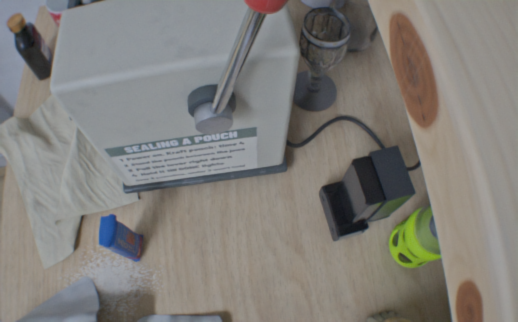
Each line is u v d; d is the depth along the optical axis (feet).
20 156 1.919
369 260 1.777
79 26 1.121
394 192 1.413
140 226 1.830
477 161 0.181
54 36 2.259
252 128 1.458
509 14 0.218
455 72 0.198
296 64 1.139
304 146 1.981
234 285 1.737
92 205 1.840
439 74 0.204
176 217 1.848
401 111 2.060
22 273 1.726
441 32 0.208
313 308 1.700
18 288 1.697
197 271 1.758
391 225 1.837
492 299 0.165
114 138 1.361
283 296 1.720
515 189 0.174
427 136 0.229
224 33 1.100
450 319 1.664
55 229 1.810
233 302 1.709
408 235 1.551
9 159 1.916
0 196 4.930
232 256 1.785
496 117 0.188
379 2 0.271
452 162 0.202
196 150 1.556
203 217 1.849
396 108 2.067
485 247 0.172
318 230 1.830
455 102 0.194
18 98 2.093
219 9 1.135
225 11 1.131
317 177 1.923
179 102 1.223
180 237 1.814
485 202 0.174
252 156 1.692
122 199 1.870
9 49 2.828
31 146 1.911
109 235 1.430
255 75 1.154
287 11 1.138
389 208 1.536
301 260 1.779
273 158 1.749
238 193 1.893
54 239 1.792
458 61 0.201
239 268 1.765
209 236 1.817
